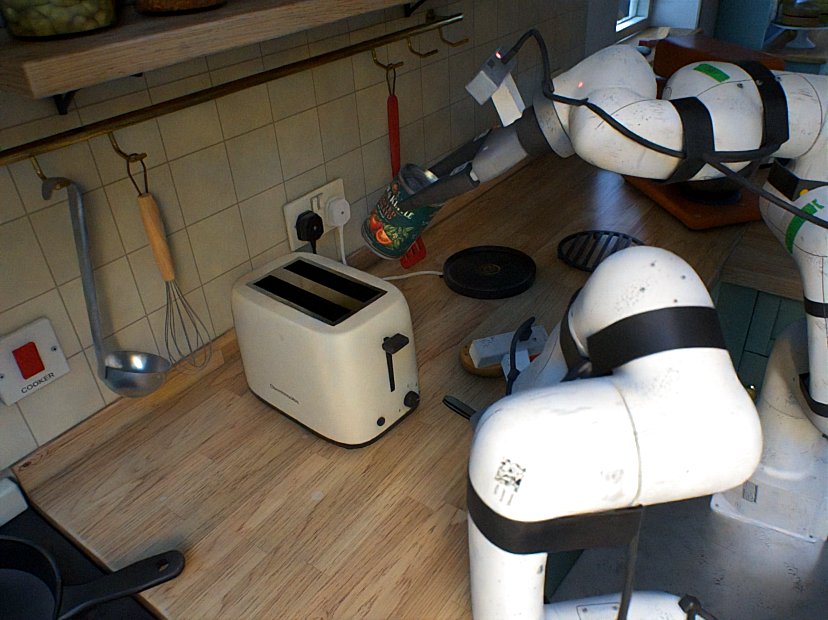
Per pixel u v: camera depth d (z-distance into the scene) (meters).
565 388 0.392
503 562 0.389
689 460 0.369
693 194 1.454
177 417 0.992
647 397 0.379
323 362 0.837
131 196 0.884
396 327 0.873
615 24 2.058
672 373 0.384
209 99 0.873
